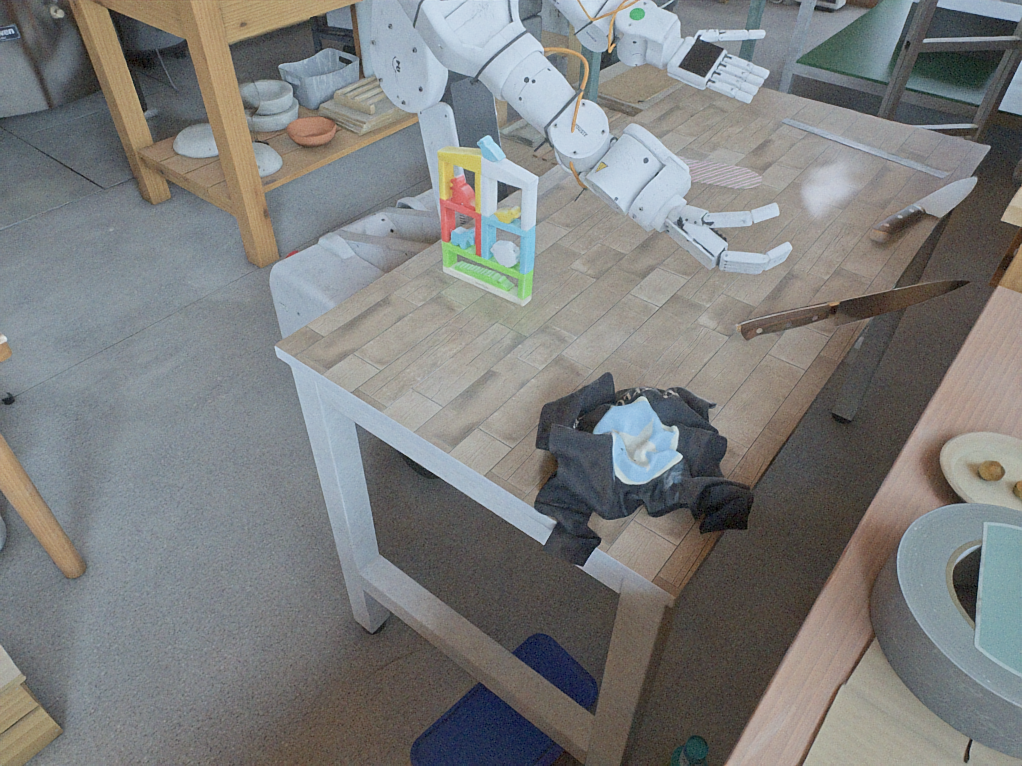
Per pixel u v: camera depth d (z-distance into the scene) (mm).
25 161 2754
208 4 1809
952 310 2172
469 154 920
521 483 789
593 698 1195
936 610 455
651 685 911
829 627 503
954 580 520
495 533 1586
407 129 3011
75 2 2136
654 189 975
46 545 1415
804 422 1836
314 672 1361
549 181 1270
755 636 1422
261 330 2072
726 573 1522
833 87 3361
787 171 1303
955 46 2343
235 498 1647
